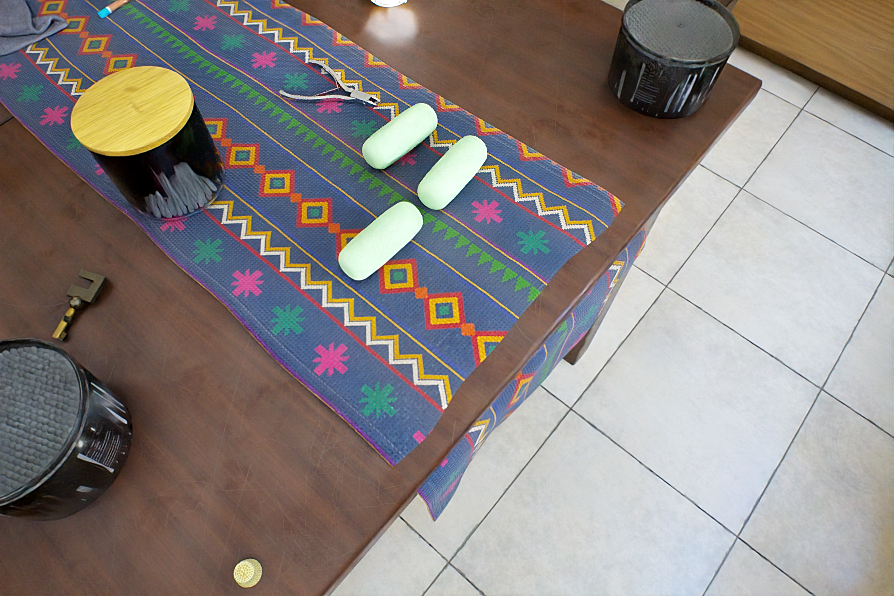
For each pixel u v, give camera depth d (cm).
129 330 49.1
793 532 111.0
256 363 47.7
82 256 52.8
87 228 54.3
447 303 50.2
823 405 123.5
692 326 132.8
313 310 49.8
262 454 44.1
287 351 47.9
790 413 122.7
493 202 55.5
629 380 126.4
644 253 142.4
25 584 39.5
